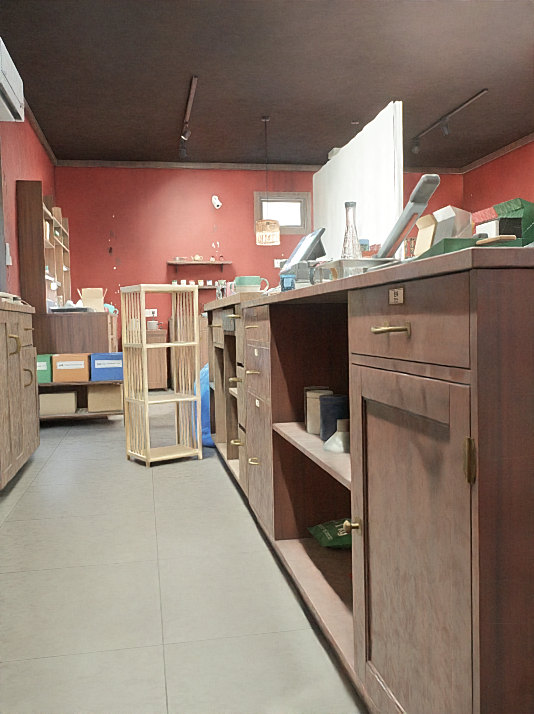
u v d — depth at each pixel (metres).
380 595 1.169
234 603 1.861
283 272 3.181
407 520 1.036
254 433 2.431
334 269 1.704
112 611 1.827
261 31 4.532
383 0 4.132
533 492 0.809
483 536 0.800
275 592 1.930
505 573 0.807
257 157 7.982
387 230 3.342
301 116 6.428
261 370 2.243
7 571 2.146
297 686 1.430
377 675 1.186
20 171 5.652
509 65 5.247
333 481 2.143
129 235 8.087
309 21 4.398
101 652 1.599
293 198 8.466
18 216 5.439
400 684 1.087
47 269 6.072
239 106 6.089
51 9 4.150
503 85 5.697
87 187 7.973
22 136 5.808
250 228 8.353
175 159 7.988
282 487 2.113
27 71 5.143
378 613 1.182
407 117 6.538
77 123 6.486
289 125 6.713
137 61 4.998
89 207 7.987
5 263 4.891
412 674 1.036
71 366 5.106
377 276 1.078
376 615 1.193
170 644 1.631
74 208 7.956
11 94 4.324
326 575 1.819
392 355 1.057
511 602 0.811
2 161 4.913
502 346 0.793
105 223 8.030
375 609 1.197
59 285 6.650
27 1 4.041
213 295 8.307
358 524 1.251
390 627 1.125
